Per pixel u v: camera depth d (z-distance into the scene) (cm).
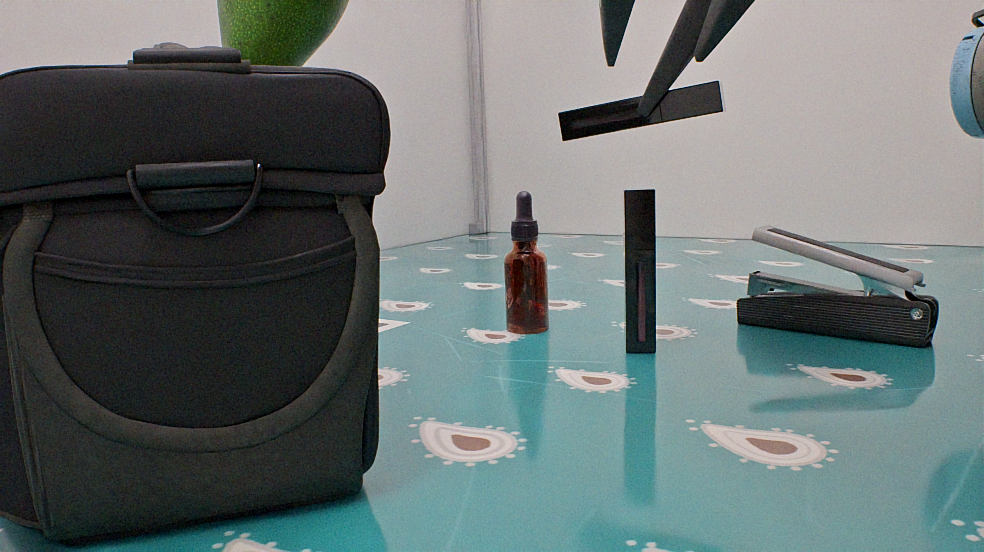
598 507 28.5
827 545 24.9
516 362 49.0
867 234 98.7
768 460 32.0
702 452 33.3
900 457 31.6
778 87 102.1
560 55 119.4
